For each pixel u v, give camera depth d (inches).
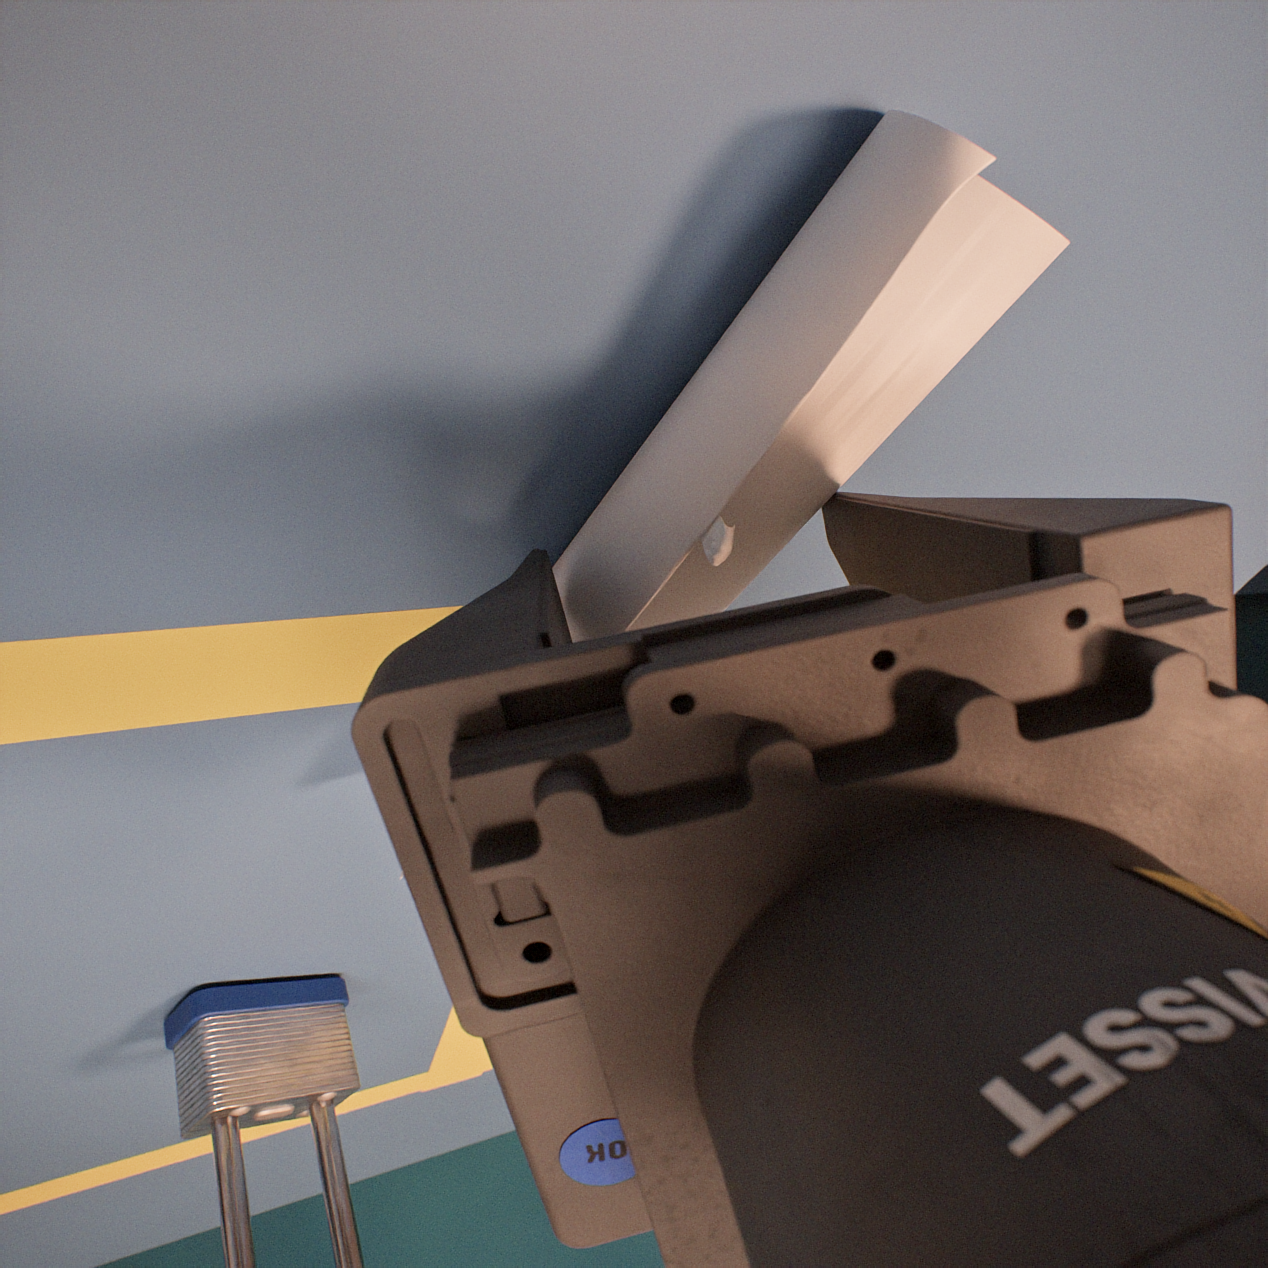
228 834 9.59
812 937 3.24
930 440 8.46
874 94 5.64
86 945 10.37
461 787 3.44
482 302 5.83
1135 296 7.88
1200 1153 2.00
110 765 8.10
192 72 4.38
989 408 8.39
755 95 5.39
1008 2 5.47
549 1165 4.94
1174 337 8.50
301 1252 29.71
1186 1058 2.24
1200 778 3.71
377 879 11.53
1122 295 7.82
